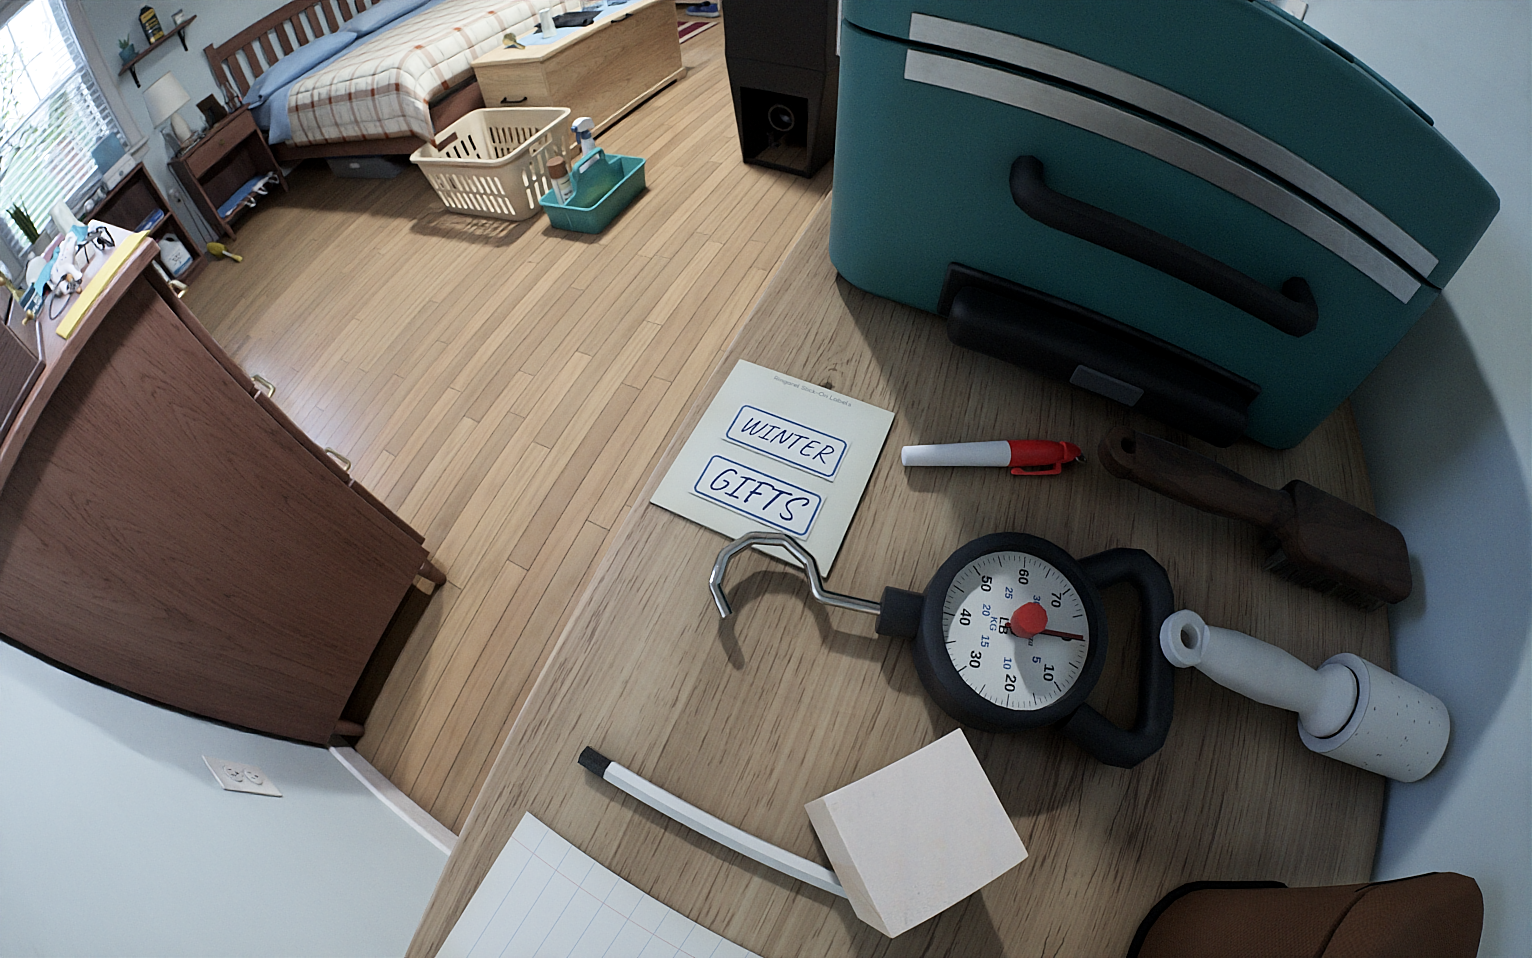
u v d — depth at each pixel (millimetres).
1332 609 209
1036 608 189
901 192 252
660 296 1412
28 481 206
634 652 223
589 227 1551
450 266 1549
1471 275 152
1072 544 242
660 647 224
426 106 1408
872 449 270
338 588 727
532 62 1485
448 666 919
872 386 293
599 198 1644
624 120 2025
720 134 1903
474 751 838
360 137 1633
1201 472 220
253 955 196
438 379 1295
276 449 563
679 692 214
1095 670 183
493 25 1568
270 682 600
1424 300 133
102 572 313
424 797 783
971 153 218
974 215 245
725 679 217
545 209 1543
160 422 379
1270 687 164
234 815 357
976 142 213
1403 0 141
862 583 237
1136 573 212
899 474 265
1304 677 160
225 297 1656
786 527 249
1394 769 128
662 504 257
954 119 208
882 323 317
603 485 1122
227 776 408
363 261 1628
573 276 1474
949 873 130
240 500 519
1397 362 242
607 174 1628
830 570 241
